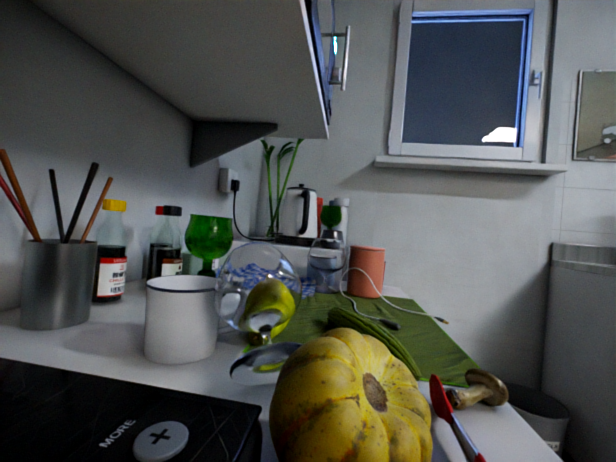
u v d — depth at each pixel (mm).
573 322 1141
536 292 1306
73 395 148
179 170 795
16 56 397
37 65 424
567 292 1184
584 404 1060
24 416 130
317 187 1466
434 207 1380
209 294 313
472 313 1344
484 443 220
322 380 141
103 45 497
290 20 398
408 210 1397
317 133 859
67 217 489
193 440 125
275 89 604
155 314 298
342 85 730
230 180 1047
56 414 133
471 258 1350
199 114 787
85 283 383
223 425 136
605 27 1290
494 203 1341
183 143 803
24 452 112
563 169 1212
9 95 393
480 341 1336
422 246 1384
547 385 1251
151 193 691
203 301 308
